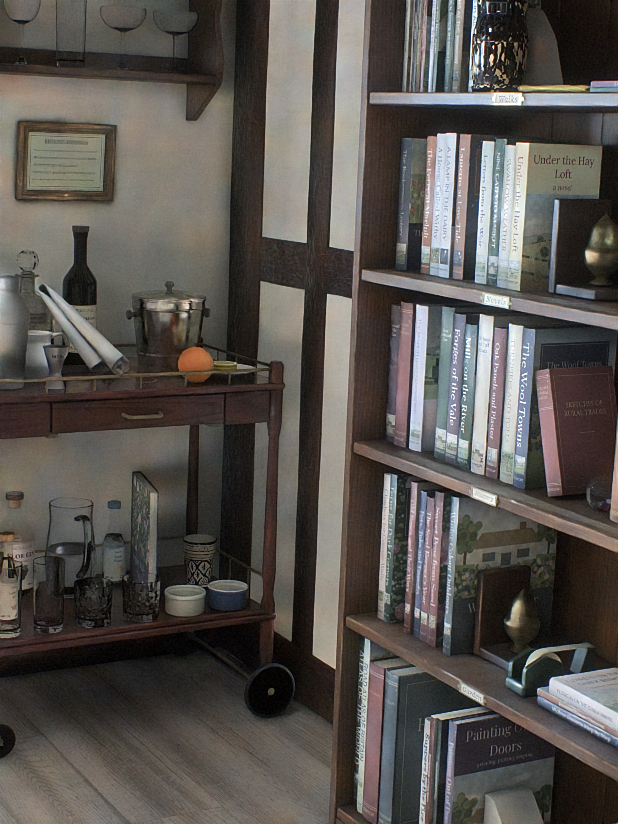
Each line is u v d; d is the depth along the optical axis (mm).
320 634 3485
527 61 2405
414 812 2741
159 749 3286
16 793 3044
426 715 2717
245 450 3749
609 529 2164
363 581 2772
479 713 2606
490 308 2566
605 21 2508
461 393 2515
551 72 2425
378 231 2661
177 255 3709
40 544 3665
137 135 3607
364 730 2777
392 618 2728
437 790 2591
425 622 2632
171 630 3337
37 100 3477
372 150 2628
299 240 3474
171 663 3812
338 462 3375
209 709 3522
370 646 2748
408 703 2693
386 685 2703
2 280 3114
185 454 3811
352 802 2840
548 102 2193
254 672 3450
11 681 3648
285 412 3574
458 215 2519
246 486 3755
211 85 3529
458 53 2495
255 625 3749
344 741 2812
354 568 2758
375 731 2739
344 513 2740
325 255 3368
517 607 2528
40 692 3585
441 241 2556
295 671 3585
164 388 3235
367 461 2732
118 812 2978
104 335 3653
